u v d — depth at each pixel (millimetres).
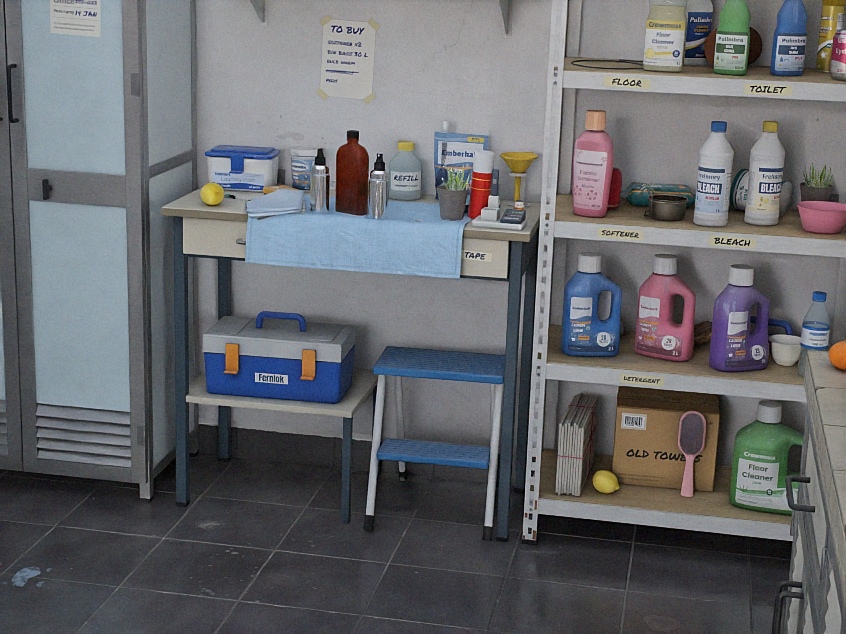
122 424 4021
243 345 3938
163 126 3951
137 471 4030
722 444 4144
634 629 3438
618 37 3921
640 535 3969
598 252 4076
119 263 3896
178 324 3924
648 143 3975
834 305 3987
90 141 3826
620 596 3604
